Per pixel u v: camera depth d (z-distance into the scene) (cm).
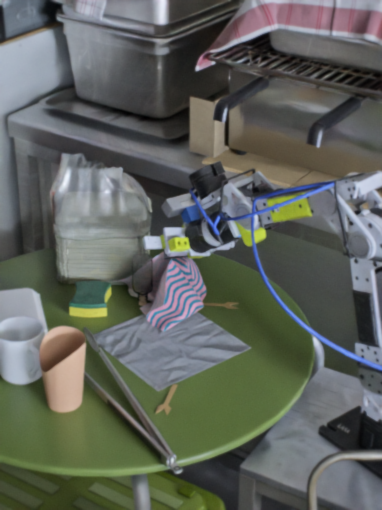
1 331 171.5
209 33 230.6
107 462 153.5
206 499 206.9
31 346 166.3
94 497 204.9
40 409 164.8
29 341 166.4
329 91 190.8
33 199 240.3
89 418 162.8
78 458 154.2
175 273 190.1
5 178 240.3
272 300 195.5
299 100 195.5
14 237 249.2
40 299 194.9
